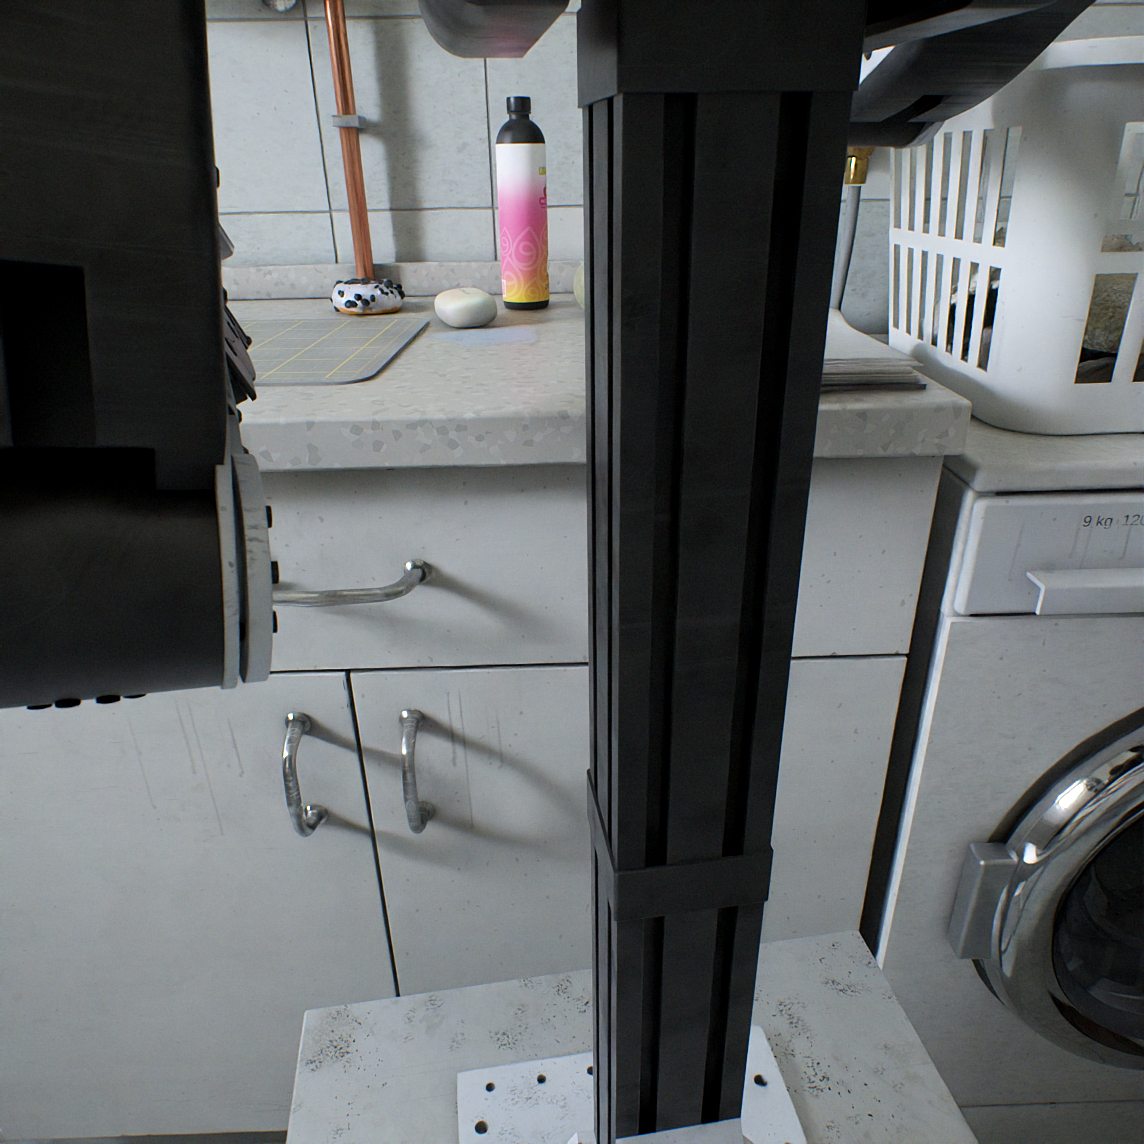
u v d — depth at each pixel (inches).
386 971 32.46
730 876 12.94
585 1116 22.09
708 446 9.94
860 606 26.02
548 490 24.16
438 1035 24.65
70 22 6.24
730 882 13.00
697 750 11.87
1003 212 41.94
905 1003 33.46
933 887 30.78
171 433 6.82
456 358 28.55
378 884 30.54
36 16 6.15
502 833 29.62
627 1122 15.28
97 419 6.56
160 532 7.12
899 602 25.99
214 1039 33.92
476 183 40.84
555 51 38.54
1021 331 25.03
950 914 31.39
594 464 11.87
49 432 7.44
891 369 23.16
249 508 7.50
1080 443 25.36
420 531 24.61
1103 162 22.09
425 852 29.92
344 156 38.78
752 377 9.67
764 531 10.89
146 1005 32.97
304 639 26.08
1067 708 27.47
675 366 9.86
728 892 13.08
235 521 7.76
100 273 6.34
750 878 13.03
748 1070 23.12
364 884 30.50
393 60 38.56
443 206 41.24
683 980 13.88
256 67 38.55
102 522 6.96
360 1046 24.39
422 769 28.33
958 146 26.86
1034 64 21.41
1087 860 27.97
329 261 42.20
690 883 12.87
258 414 22.46
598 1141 18.61
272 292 42.06
